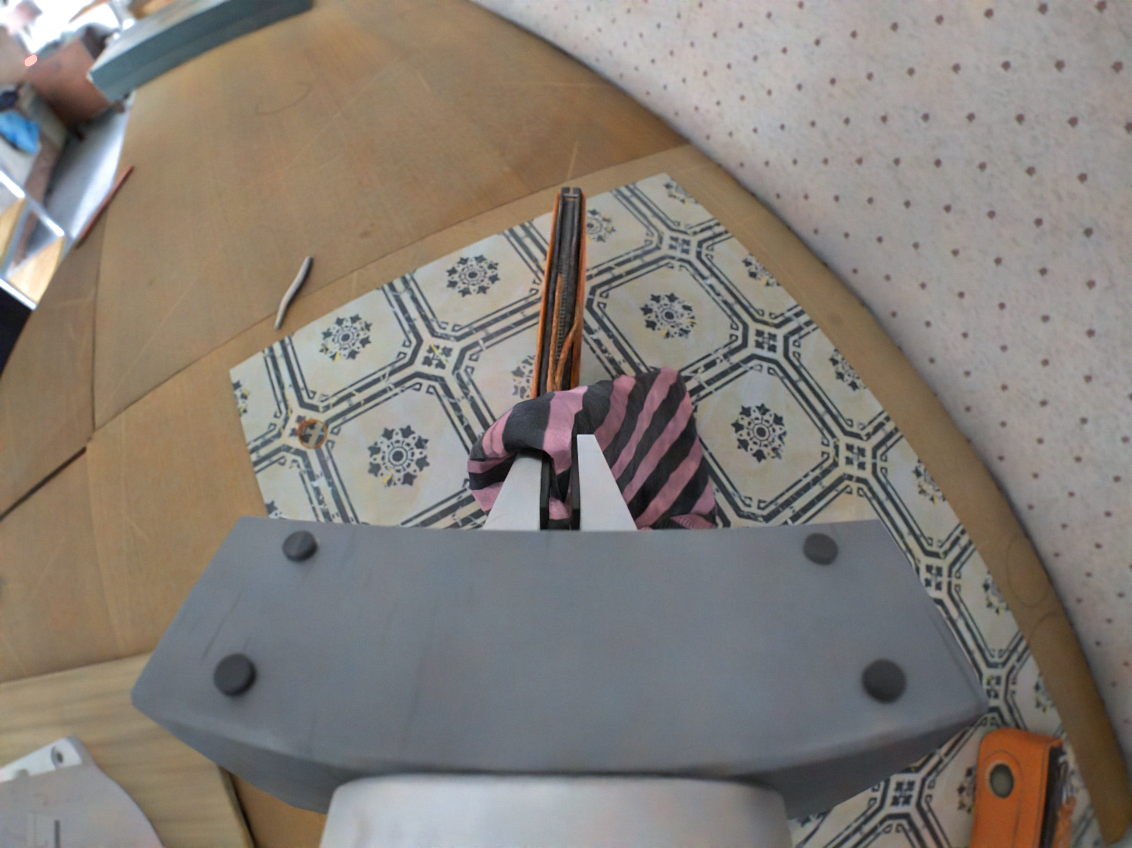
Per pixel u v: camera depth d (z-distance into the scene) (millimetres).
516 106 408
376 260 327
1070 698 192
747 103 313
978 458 267
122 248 352
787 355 293
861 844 173
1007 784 153
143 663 205
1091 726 179
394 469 262
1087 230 140
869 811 181
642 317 303
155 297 322
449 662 53
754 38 265
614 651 54
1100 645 193
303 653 52
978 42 139
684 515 246
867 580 60
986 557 239
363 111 415
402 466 263
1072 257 155
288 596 60
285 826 183
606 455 170
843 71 225
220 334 304
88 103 1660
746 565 65
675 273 318
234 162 392
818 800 59
